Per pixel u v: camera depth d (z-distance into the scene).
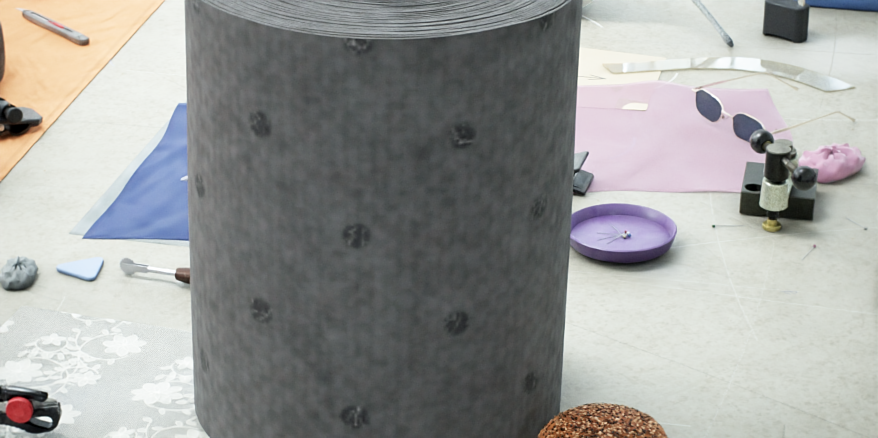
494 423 1.797
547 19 1.677
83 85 2.592
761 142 2.224
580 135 2.460
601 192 2.324
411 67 1.630
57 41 2.724
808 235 2.230
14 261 2.144
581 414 1.740
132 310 2.085
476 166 1.683
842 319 2.067
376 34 1.623
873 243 2.214
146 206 2.292
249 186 1.708
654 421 1.740
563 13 1.696
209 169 1.742
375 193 1.673
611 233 2.212
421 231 1.690
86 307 2.090
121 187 2.335
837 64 2.658
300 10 1.668
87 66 2.647
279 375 1.762
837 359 1.997
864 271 2.157
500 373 1.780
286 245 1.708
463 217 1.697
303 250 1.704
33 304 2.095
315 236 1.695
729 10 2.827
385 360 1.734
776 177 2.205
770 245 2.210
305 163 1.672
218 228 1.752
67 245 2.210
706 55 2.683
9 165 2.384
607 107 2.529
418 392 1.751
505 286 1.746
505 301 1.753
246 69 1.667
